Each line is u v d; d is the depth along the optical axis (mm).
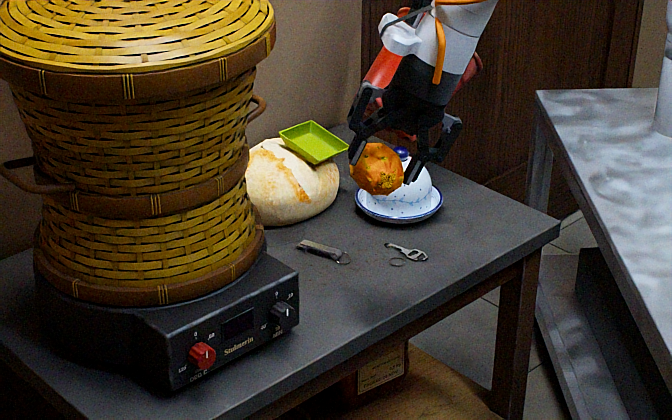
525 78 2455
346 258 1646
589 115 2083
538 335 2363
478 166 2454
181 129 1256
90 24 1211
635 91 2180
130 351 1378
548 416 2136
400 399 1959
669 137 2002
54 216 1360
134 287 1345
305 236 1701
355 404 1916
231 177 1359
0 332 1483
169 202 1306
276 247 1672
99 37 1196
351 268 1622
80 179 1293
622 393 1934
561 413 2144
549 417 2133
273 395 1400
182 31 1217
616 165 1907
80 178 1292
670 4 1909
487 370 2258
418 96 1330
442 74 1318
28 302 1544
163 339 1313
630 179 1863
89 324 1371
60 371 1411
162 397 1367
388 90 1354
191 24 1227
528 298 1799
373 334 1502
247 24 1264
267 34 1282
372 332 1499
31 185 1273
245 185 1436
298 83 1949
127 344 1373
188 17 1239
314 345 1460
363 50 2033
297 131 1773
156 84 1188
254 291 1389
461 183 1850
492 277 1720
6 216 1630
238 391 1378
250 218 1443
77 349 1404
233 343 1391
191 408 1349
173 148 1269
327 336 1478
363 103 1355
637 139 1995
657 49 2790
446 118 1382
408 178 1411
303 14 1896
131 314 1351
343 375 1541
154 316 1341
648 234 1707
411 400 1957
